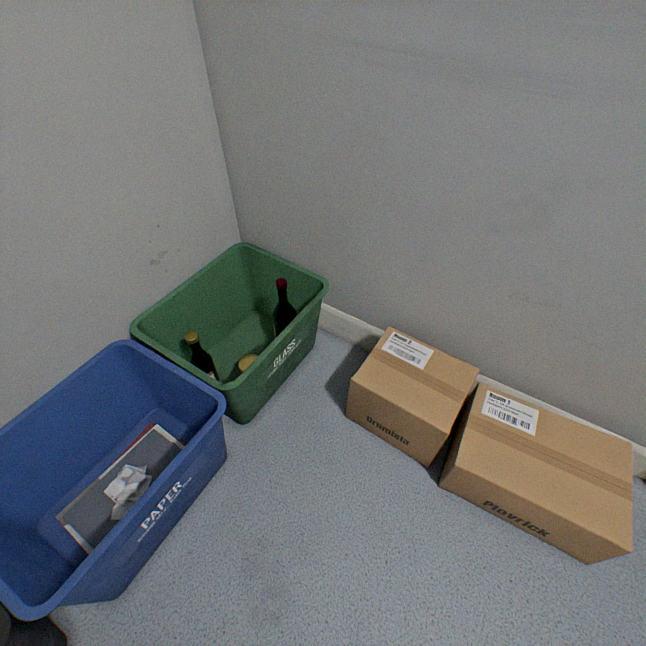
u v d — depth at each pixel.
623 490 0.837
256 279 1.258
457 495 0.970
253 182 1.049
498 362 1.002
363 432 1.080
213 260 1.135
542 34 0.556
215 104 0.946
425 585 0.859
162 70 0.809
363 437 1.070
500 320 0.909
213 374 1.129
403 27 0.636
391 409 0.929
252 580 0.864
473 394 0.997
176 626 0.817
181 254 1.058
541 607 0.840
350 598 0.844
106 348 0.925
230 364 1.224
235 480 0.997
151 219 0.928
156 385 1.015
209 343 1.247
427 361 0.984
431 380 0.947
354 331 1.230
